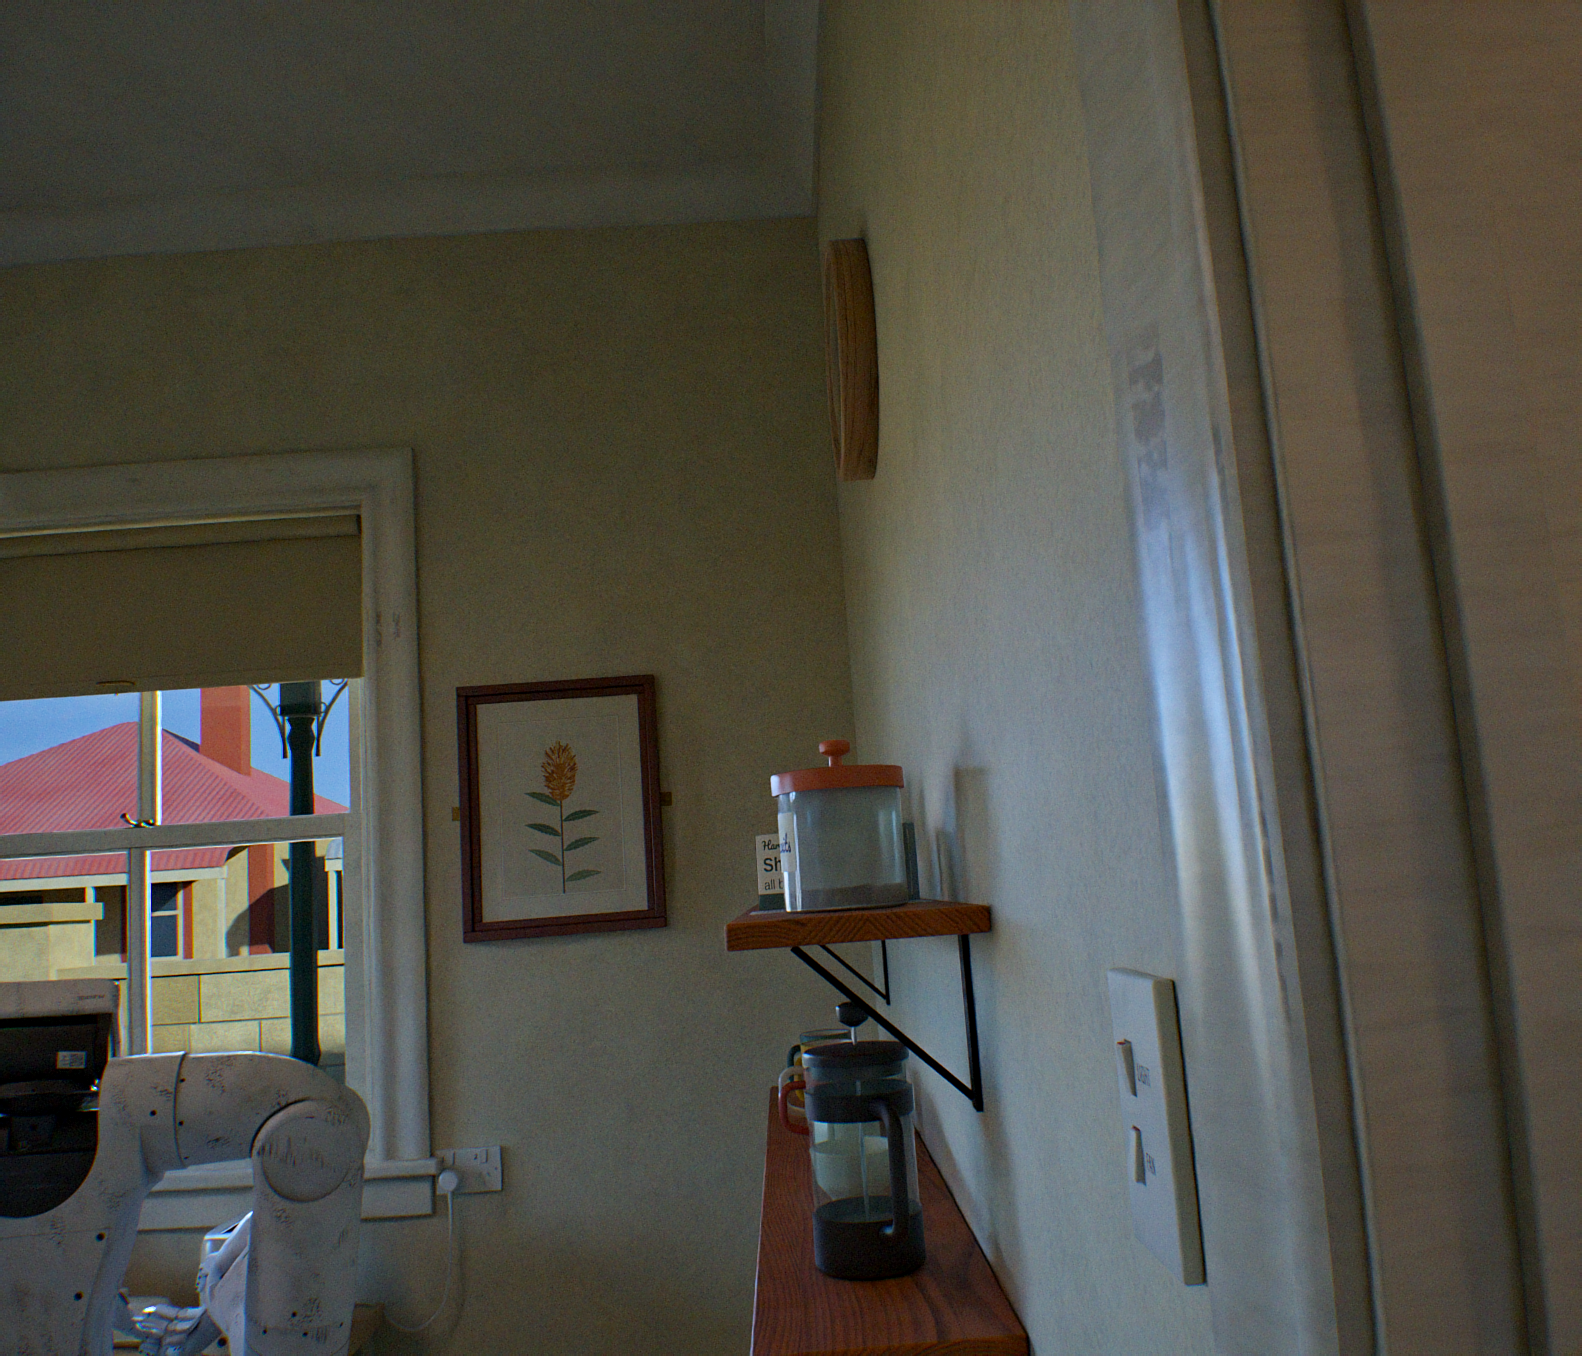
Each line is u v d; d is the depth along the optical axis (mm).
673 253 2571
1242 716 380
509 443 2504
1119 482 543
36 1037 1117
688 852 2394
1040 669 724
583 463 2502
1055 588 674
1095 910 635
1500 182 390
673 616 2460
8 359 2505
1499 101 395
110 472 2455
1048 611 694
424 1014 2322
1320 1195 353
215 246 2537
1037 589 719
